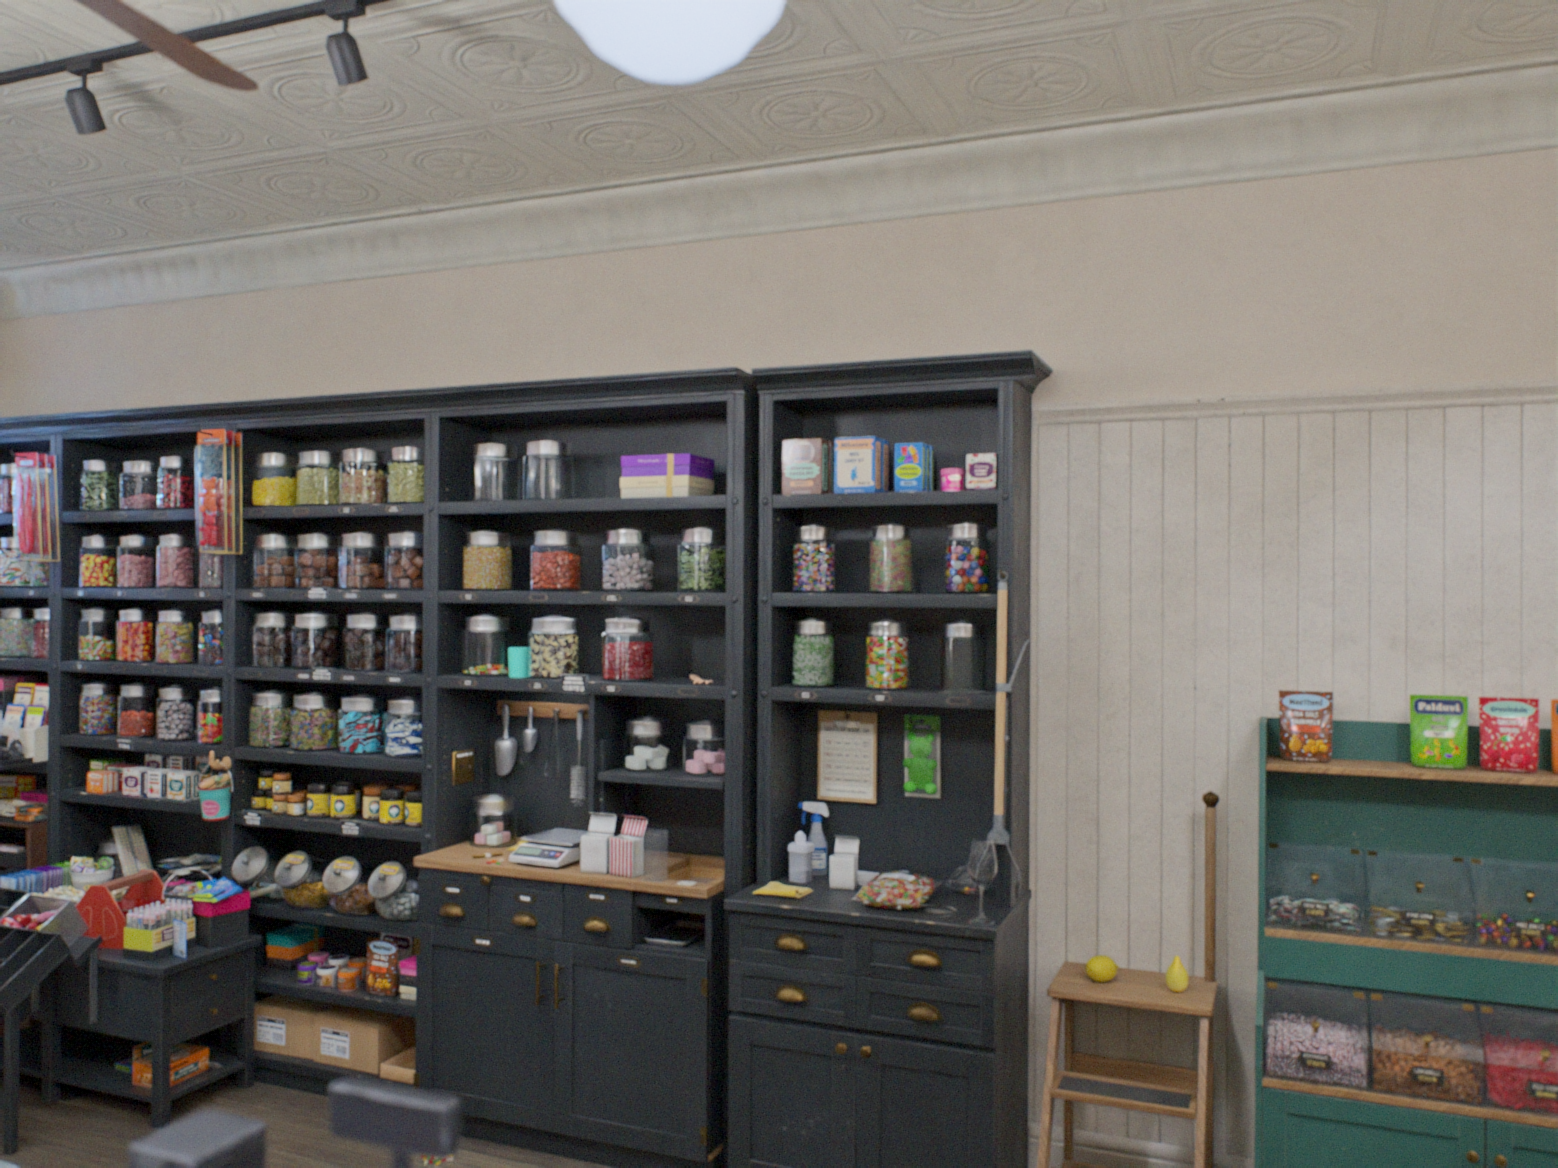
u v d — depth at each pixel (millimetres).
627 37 1514
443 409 4299
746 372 3892
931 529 3971
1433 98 3337
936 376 3679
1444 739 3313
